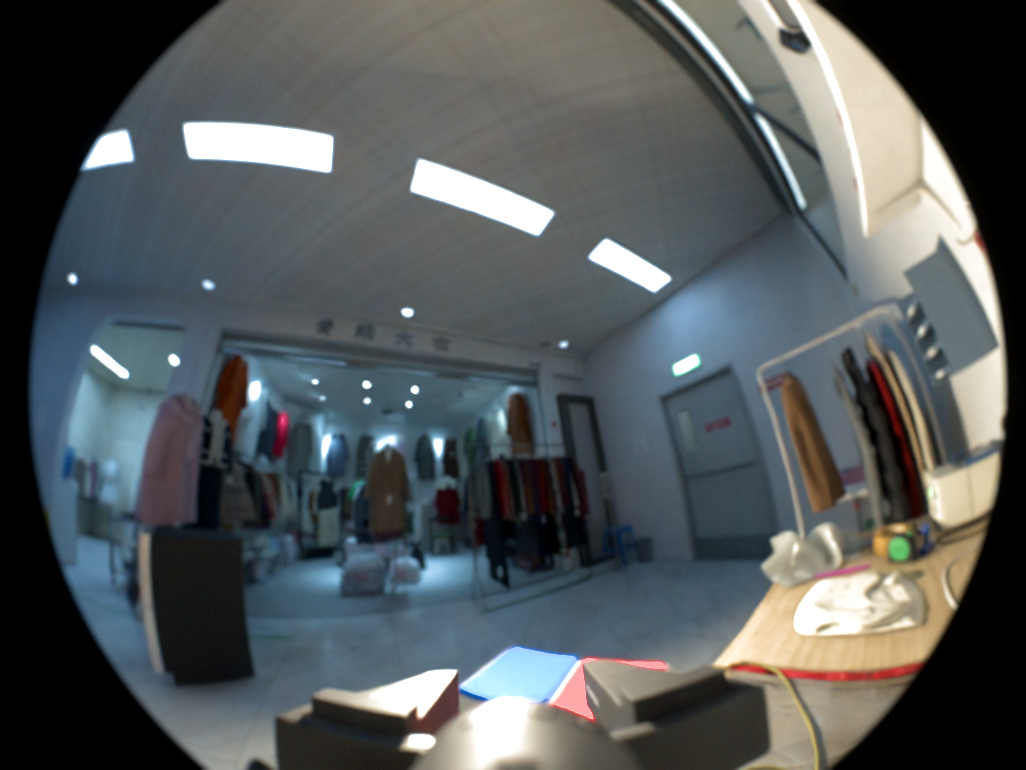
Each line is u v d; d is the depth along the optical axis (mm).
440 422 7734
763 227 2208
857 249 805
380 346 3178
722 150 1534
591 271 2878
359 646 1463
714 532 2556
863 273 891
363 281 2609
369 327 3157
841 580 311
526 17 829
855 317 1499
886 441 511
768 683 200
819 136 485
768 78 745
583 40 950
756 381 2339
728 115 1136
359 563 2723
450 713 86
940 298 231
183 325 2022
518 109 1357
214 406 2402
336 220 1901
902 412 499
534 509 2853
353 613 2045
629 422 3795
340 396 5281
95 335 1281
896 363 515
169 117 609
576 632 1646
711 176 1769
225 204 1411
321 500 4765
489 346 3963
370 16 687
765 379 2257
